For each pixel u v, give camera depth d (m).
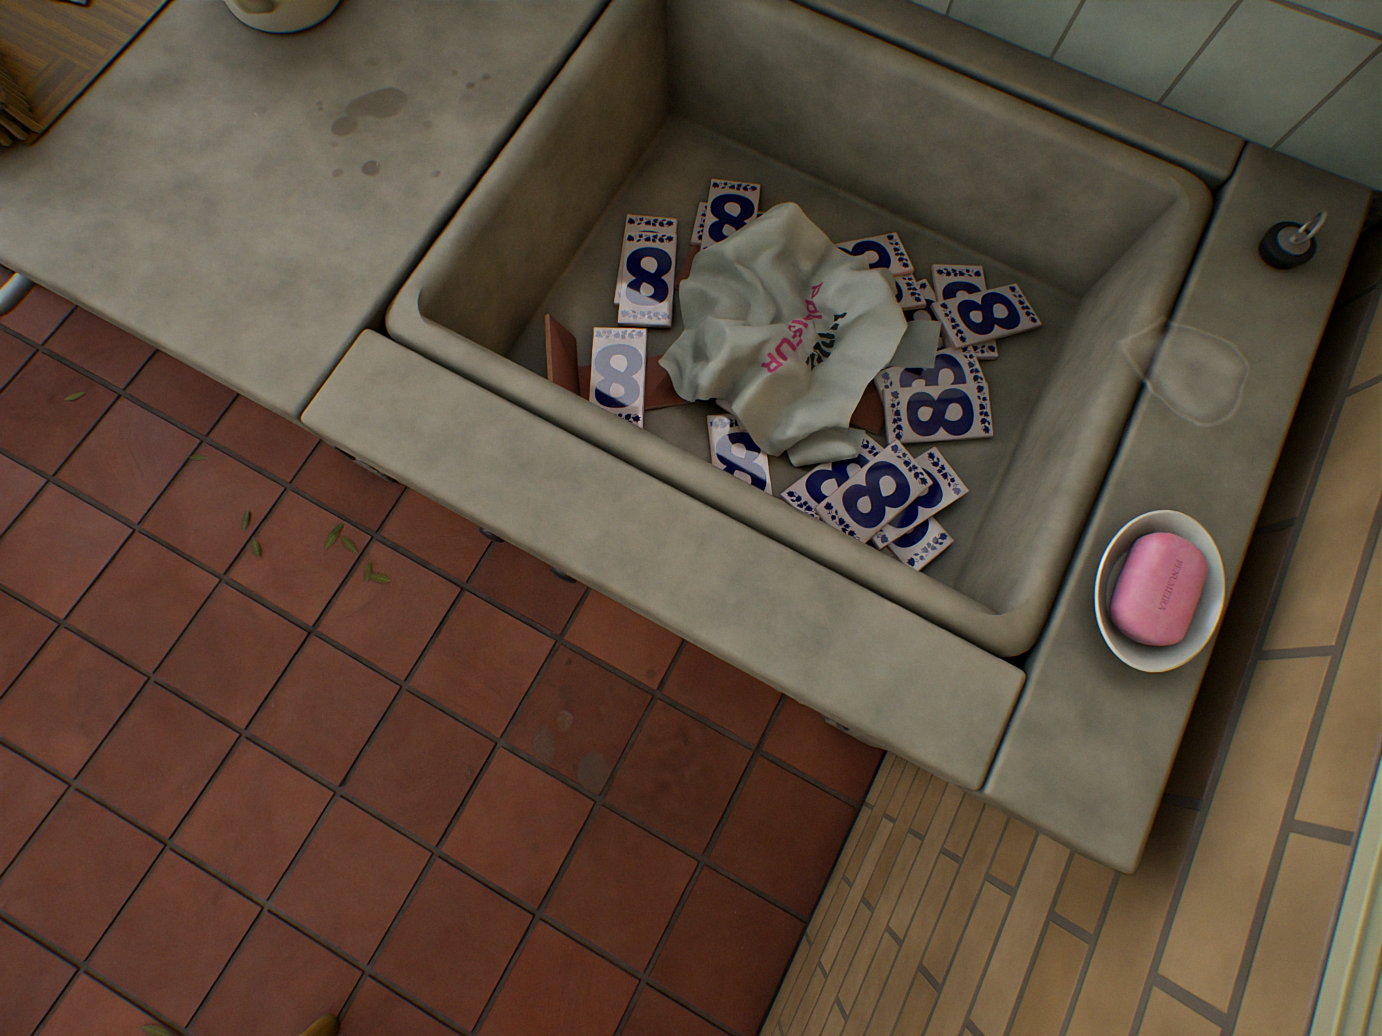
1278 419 0.543
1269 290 0.571
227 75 0.615
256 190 0.586
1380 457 0.487
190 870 1.182
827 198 0.789
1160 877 0.486
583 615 1.296
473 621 1.292
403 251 0.572
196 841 1.194
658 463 0.529
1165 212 0.618
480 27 0.631
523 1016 1.133
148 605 1.293
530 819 1.208
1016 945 0.602
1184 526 0.503
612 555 0.511
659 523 0.517
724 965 1.154
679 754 1.237
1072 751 0.480
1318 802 0.403
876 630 0.499
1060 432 0.594
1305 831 0.401
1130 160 0.603
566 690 1.262
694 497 0.532
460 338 0.560
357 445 0.531
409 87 0.614
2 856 1.187
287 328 0.554
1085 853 0.478
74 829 1.197
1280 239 0.566
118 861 1.185
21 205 0.579
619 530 0.516
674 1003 1.140
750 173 0.796
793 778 1.229
